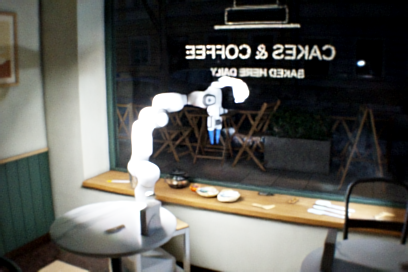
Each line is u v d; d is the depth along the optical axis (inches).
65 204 120.31
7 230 105.20
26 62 108.48
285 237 90.47
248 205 94.63
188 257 93.14
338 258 56.08
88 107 113.85
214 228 98.30
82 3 106.73
